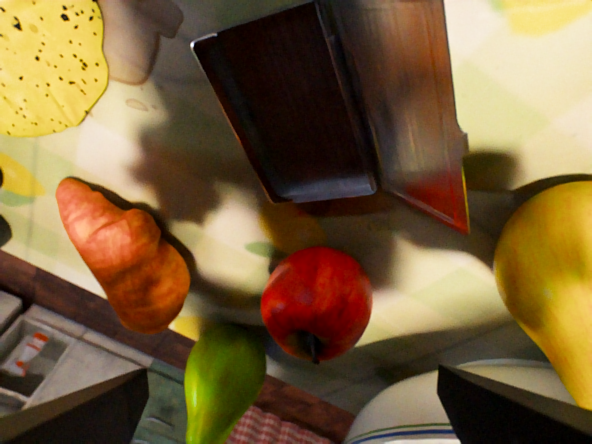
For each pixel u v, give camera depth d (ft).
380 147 0.572
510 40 0.471
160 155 0.736
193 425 0.963
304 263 0.712
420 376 0.843
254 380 1.033
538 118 0.528
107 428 0.302
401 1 0.370
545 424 0.244
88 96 0.667
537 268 0.495
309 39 0.520
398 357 1.046
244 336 1.075
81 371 7.316
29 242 1.075
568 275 0.467
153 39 0.574
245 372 1.019
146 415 7.421
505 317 0.830
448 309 0.856
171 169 0.754
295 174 0.686
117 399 0.314
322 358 0.729
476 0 0.451
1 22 0.610
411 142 0.496
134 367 7.789
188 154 0.718
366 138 0.586
